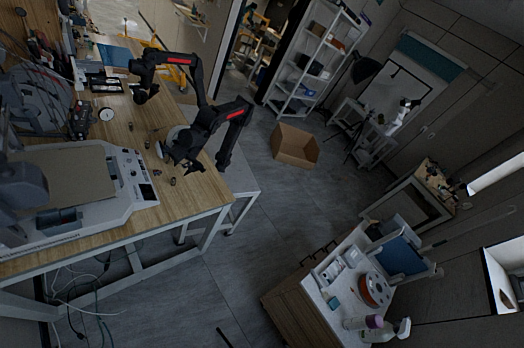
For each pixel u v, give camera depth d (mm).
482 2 2178
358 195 2916
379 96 3962
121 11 3815
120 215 559
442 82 3116
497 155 2383
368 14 2999
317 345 906
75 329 845
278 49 2775
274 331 1244
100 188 550
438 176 2520
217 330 1095
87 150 606
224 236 1559
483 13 2354
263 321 1260
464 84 2948
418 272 1010
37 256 454
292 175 2483
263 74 3390
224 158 976
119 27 3232
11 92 423
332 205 2452
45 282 895
